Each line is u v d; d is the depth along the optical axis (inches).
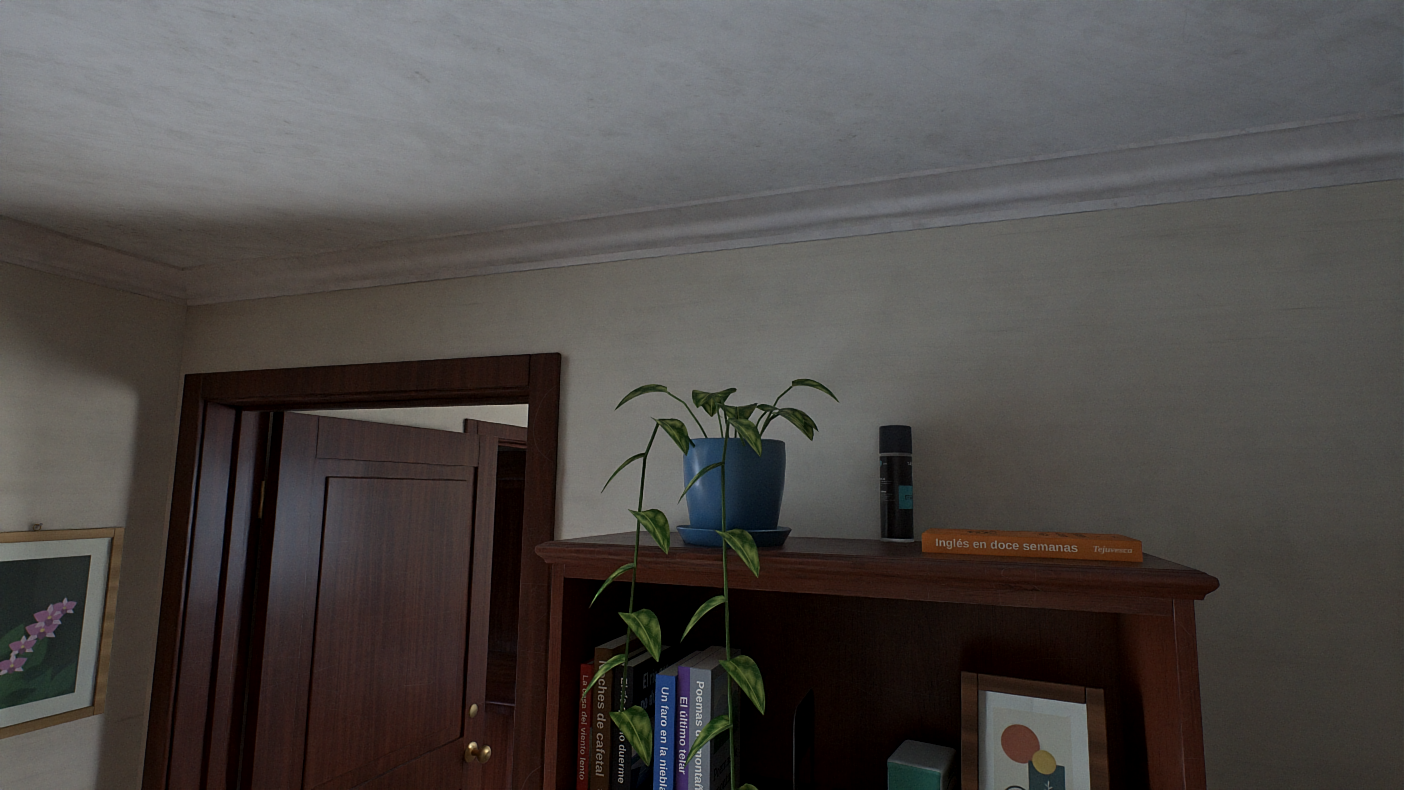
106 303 59.33
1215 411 37.36
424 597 85.32
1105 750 31.94
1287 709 34.87
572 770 36.71
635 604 44.32
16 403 53.47
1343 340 35.87
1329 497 35.30
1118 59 30.85
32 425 54.36
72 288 57.07
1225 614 36.17
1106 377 39.28
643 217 48.33
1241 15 27.91
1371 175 36.07
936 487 41.60
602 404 49.72
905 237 43.96
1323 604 34.88
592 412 49.92
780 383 45.55
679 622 45.59
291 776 68.46
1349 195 36.51
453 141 39.11
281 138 39.06
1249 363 37.11
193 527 61.89
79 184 45.55
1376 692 33.81
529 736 47.96
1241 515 36.44
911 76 32.34
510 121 36.87
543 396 50.79
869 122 36.42
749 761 43.05
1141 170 38.91
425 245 54.54
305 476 70.35
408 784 81.82
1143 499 37.99
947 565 29.71
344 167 42.52
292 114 36.50
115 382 59.81
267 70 32.64
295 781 68.84
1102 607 28.18
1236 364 37.30
